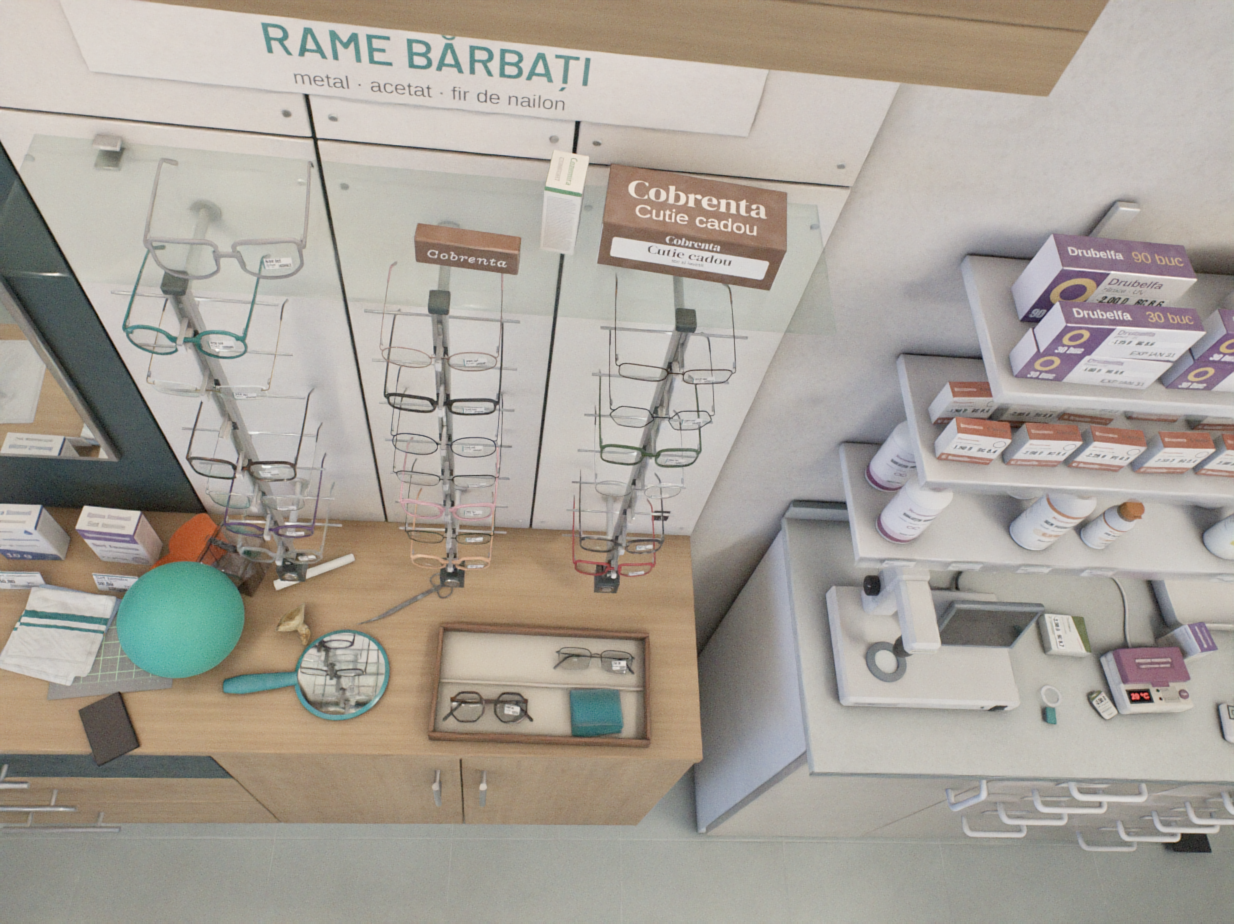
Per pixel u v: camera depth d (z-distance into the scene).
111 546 1.552
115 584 1.567
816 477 1.618
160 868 2.118
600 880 2.219
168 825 2.162
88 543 1.547
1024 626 1.530
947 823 2.091
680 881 2.240
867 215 1.076
